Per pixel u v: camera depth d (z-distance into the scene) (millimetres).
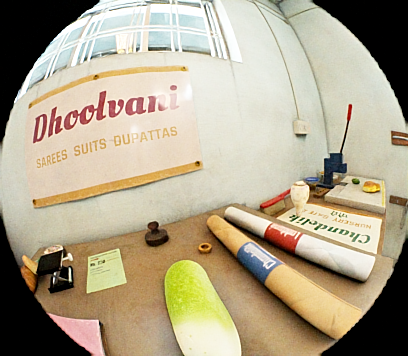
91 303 159
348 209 484
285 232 286
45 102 263
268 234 317
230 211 462
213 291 157
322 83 920
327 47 651
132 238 432
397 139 361
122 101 416
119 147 431
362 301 70
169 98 485
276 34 718
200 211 602
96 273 252
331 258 177
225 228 354
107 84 381
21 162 244
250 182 697
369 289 79
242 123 642
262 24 651
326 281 163
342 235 347
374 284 77
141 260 319
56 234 351
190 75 514
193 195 581
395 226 416
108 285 221
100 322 116
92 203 421
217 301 140
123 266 292
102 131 404
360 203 440
